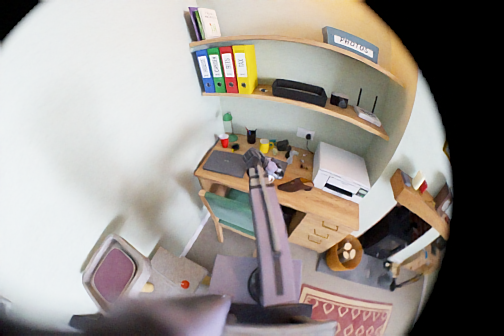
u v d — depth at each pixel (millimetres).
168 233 1197
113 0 187
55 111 320
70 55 250
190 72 807
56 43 166
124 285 508
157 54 562
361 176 645
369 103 466
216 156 1241
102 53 352
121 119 582
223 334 245
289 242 1396
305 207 840
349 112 543
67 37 185
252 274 501
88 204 567
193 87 890
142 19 370
